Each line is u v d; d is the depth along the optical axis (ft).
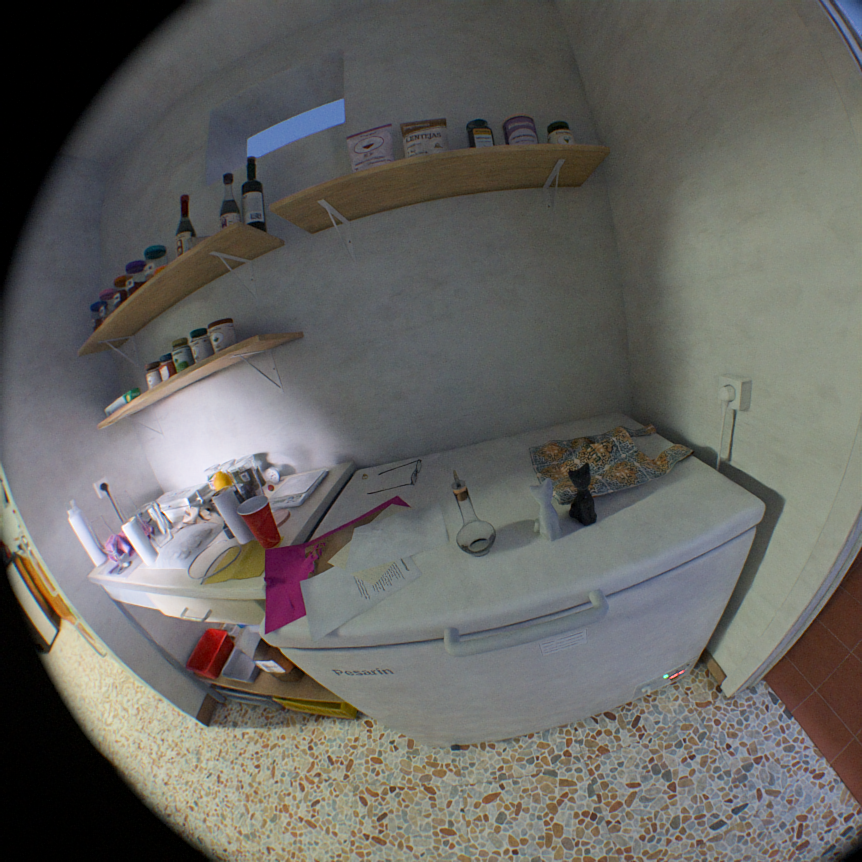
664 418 2.831
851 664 1.465
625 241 2.626
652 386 2.926
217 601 1.165
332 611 1.121
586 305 2.969
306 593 1.207
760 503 1.353
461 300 2.701
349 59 1.400
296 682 2.050
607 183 2.522
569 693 1.695
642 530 1.421
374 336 2.628
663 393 2.752
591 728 2.065
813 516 1.250
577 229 2.672
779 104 0.653
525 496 1.932
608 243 2.780
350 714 2.210
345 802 1.126
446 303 2.680
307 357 2.522
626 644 1.533
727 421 1.948
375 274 2.431
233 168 1.847
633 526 1.465
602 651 1.497
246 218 1.622
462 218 2.426
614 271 2.898
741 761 1.225
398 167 1.583
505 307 2.813
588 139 2.321
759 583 1.719
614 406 3.443
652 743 1.750
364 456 3.001
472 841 0.959
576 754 1.816
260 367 2.410
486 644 1.008
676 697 2.153
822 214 0.800
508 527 1.652
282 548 1.532
